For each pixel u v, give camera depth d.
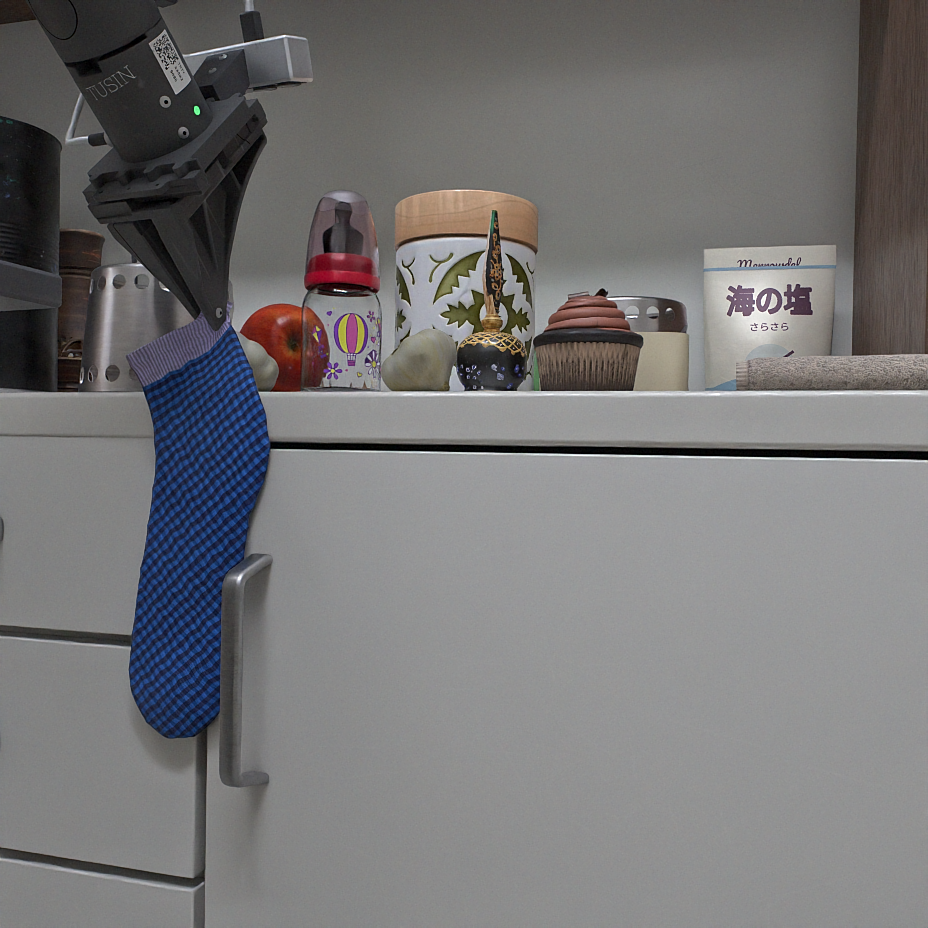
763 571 0.454
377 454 0.509
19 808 0.576
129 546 0.553
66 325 0.747
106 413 0.556
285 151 1.044
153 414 0.539
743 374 0.471
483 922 0.494
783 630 0.451
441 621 0.500
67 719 0.566
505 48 0.973
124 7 0.442
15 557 0.576
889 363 0.450
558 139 0.958
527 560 0.486
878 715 0.440
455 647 0.497
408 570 0.505
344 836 0.516
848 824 0.444
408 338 0.523
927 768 0.434
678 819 0.466
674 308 0.709
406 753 0.506
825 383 0.459
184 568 0.530
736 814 0.458
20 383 0.649
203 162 0.481
